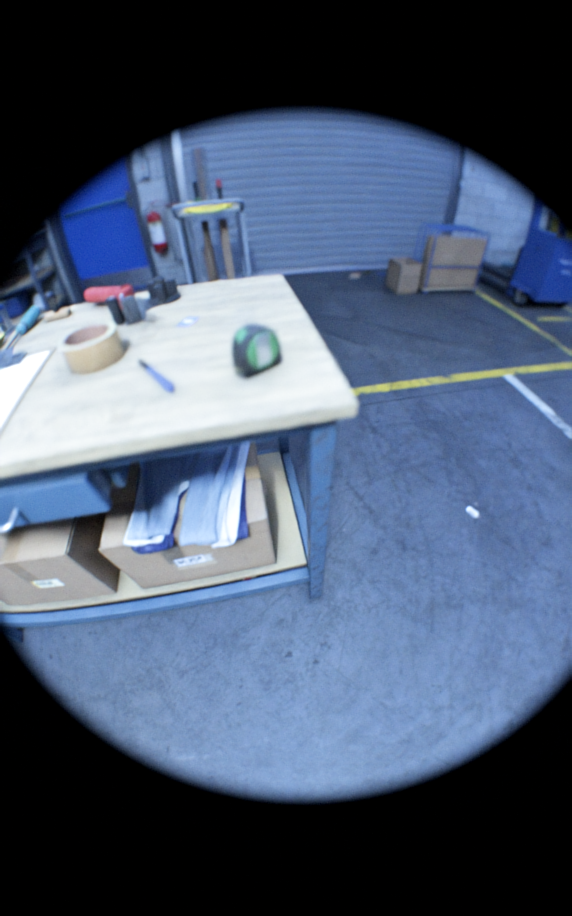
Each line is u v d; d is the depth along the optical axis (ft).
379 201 10.249
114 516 2.343
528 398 5.915
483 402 5.814
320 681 2.824
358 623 3.200
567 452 4.859
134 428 1.237
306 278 11.147
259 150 8.396
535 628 3.030
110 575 2.686
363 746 2.419
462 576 3.510
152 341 1.784
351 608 3.312
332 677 2.847
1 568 2.067
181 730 2.500
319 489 1.855
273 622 3.224
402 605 3.315
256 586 2.846
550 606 3.177
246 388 1.415
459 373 6.528
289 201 9.745
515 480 4.478
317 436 1.516
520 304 9.391
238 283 2.483
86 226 9.139
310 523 2.150
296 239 10.722
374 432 5.259
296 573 2.929
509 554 3.667
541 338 7.878
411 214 10.761
